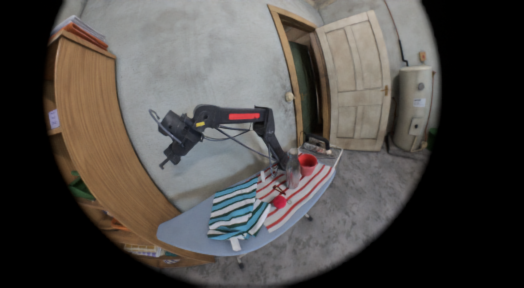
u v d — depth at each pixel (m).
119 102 0.276
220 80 0.509
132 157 0.244
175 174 0.369
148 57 0.355
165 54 0.395
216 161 0.474
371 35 0.473
